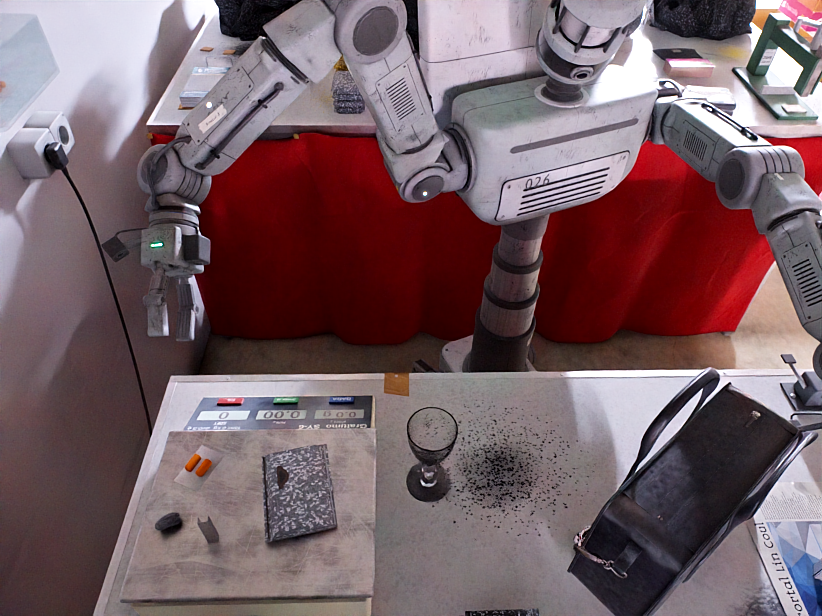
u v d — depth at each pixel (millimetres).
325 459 806
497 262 1412
